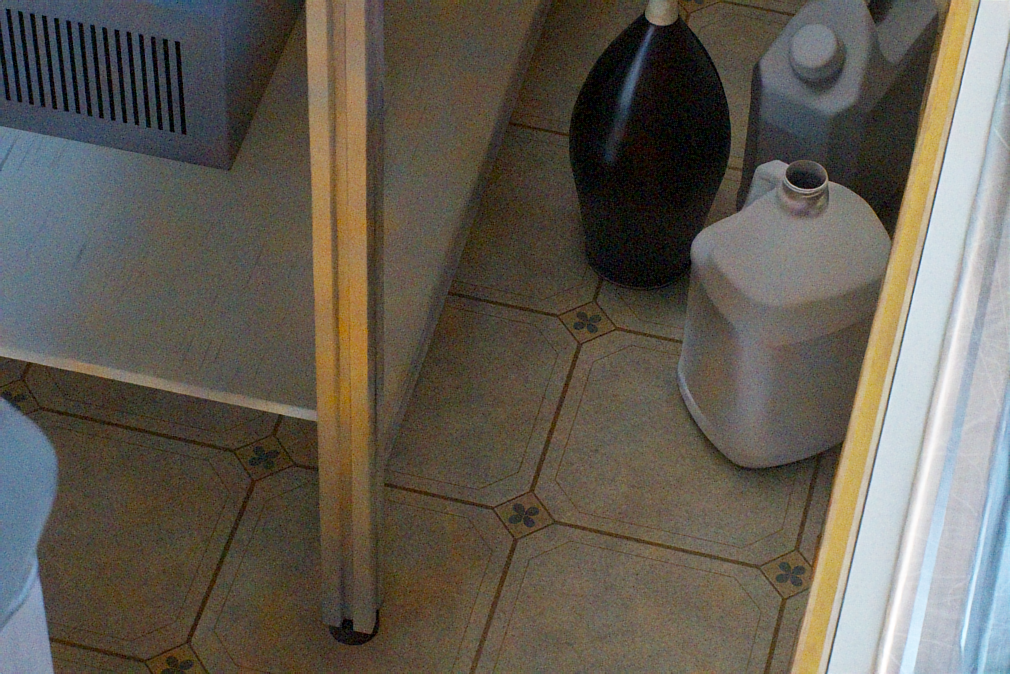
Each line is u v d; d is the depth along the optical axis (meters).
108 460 2.493
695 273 2.439
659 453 2.519
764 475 2.507
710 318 2.429
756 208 2.369
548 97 2.811
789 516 2.478
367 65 1.896
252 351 2.271
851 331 2.408
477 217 2.701
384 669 2.358
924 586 1.279
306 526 2.453
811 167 2.360
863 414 1.347
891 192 2.697
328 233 2.020
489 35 2.522
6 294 2.302
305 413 2.235
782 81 2.516
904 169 2.704
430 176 2.406
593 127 2.513
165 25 2.295
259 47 2.414
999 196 1.440
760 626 2.400
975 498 1.314
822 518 2.478
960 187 1.449
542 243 2.682
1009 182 1.448
